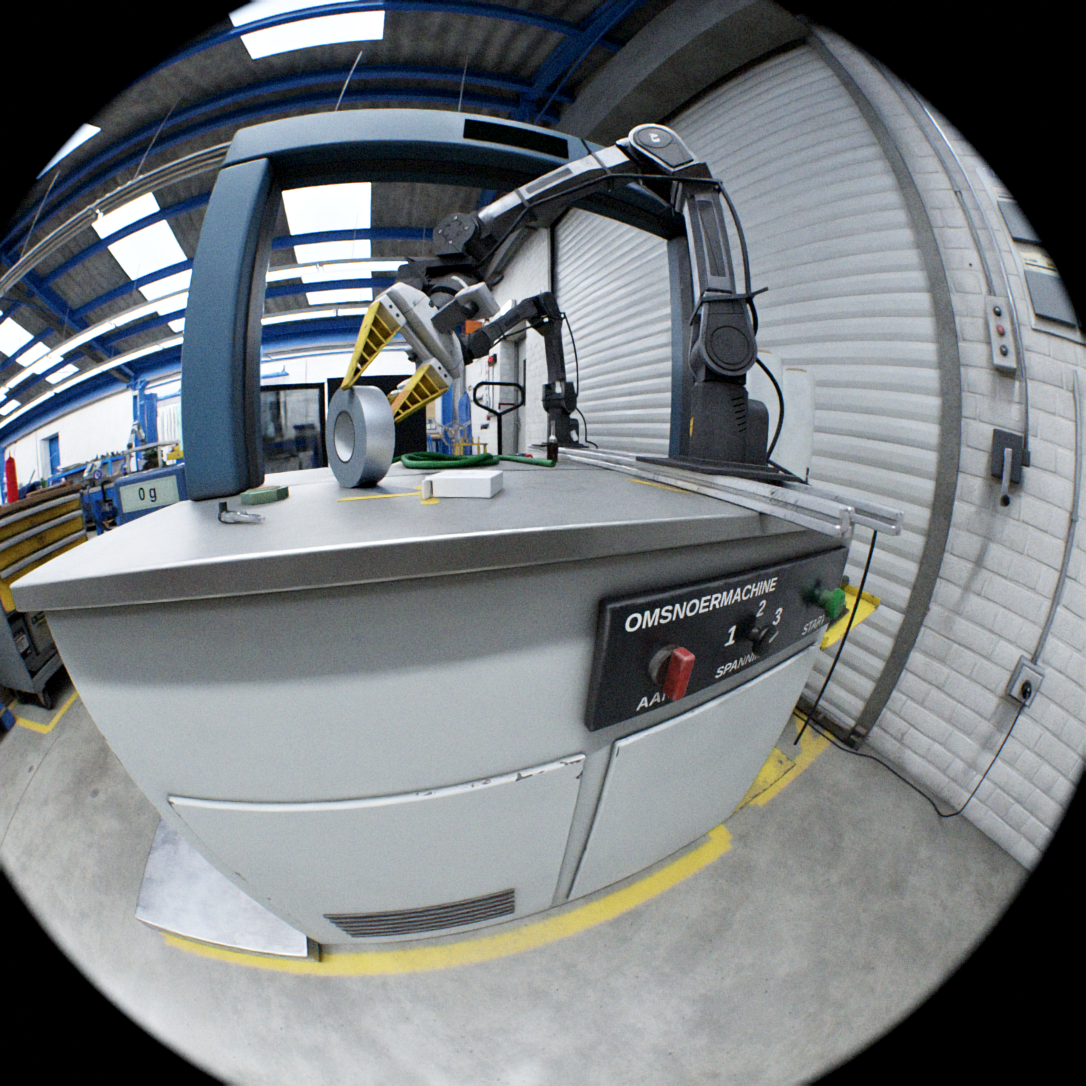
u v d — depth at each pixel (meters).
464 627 0.197
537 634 0.215
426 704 0.205
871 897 0.262
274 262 3.096
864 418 0.701
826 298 0.695
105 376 3.185
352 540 0.149
